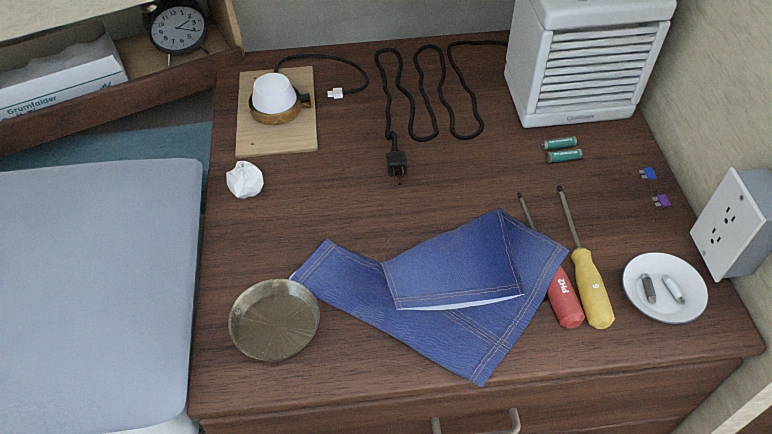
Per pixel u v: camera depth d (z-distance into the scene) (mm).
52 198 733
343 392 680
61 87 963
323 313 741
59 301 647
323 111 960
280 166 890
